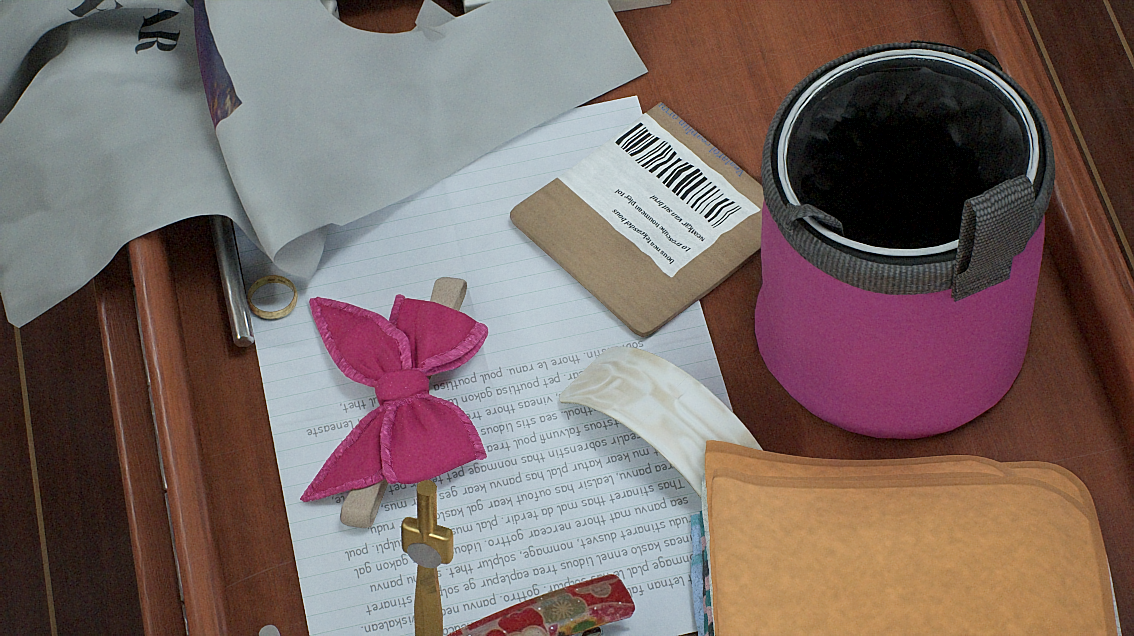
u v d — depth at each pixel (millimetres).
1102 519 983
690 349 1034
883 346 950
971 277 907
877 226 1047
